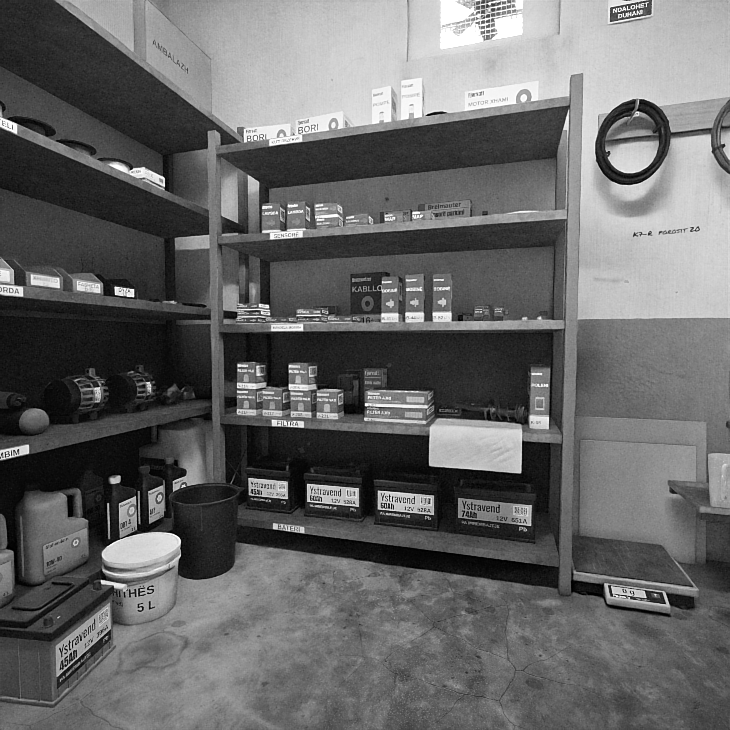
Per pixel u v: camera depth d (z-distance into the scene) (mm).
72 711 1011
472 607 1410
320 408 1753
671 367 1726
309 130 1768
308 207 1798
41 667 1022
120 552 1365
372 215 2032
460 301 1940
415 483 1698
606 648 1221
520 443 1476
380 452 2075
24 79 1607
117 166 1498
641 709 1017
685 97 1672
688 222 1688
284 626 1315
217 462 1831
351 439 2112
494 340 1907
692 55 1659
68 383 1426
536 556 1497
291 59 2106
